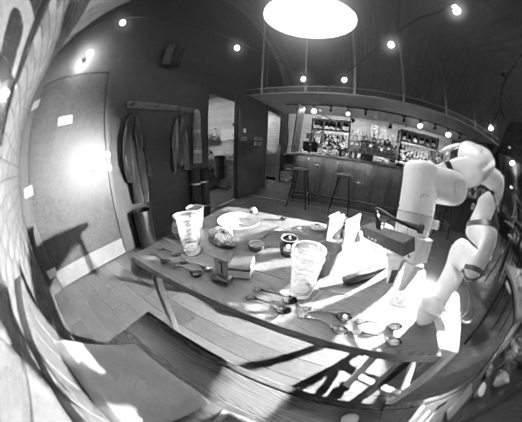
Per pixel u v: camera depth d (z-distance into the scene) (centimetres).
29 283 34.9
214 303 48.4
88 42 54.4
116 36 84.9
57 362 13.5
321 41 307.0
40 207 87.2
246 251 71.9
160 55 151.4
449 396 18.1
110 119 134.5
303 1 35.0
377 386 41.8
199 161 258.5
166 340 60.6
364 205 359.7
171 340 61.0
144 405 23.5
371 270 55.6
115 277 147.3
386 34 207.8
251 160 422.0
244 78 315.8
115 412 15.0
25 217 69.5
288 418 36.9
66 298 104.8
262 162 477.2
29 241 72.7
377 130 487.1
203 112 251.2
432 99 327.1
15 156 27.1
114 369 30.0
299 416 37.4
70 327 81.1
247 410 39.5
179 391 37.0
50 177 92.8
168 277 54.6
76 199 123.9
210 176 452.0
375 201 347.0
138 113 161.3
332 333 38.5
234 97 306.8
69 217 119.4
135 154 165.7
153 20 109.5
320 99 334.6
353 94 260.7
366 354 33.9
